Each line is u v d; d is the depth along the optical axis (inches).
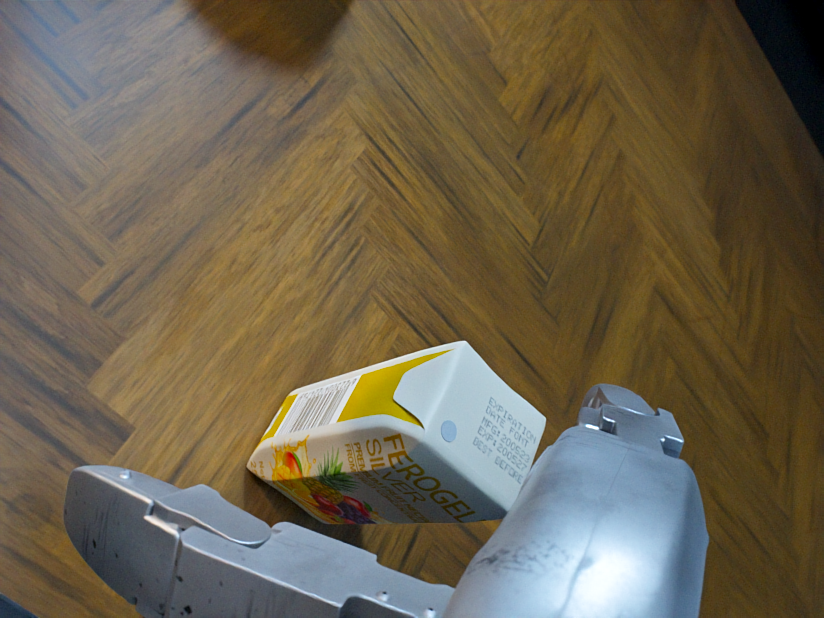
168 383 9.28
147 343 9.23
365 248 12.20
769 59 136.92
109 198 9.37
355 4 13.59
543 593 4.34
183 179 10.17
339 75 12.82
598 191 18.02
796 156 29.86
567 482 5.26
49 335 8.45
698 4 26.44
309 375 10.78
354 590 5.03
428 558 11.44
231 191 10.67
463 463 7.01
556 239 16.20
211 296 10.01
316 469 8.25
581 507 4.96
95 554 6.03
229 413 9.75
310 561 5.28
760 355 22.24
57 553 7.94
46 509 7.98
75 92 9.42
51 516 7.99
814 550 21.33
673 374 18.26
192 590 5.13
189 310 9.73
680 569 4.60
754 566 18.60
